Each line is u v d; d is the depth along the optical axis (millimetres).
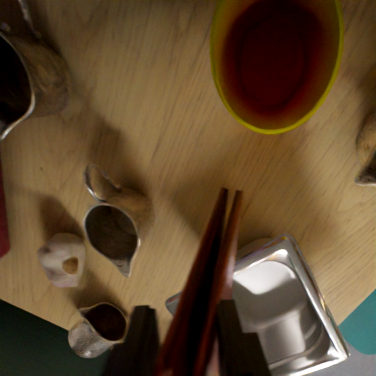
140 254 402
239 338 84
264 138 310
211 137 313
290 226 362
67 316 478
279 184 335
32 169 348
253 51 268
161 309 454
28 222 388
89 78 292
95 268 421
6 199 372
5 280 446
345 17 253
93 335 413
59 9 264
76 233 391
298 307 426
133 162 334
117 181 348
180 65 280
